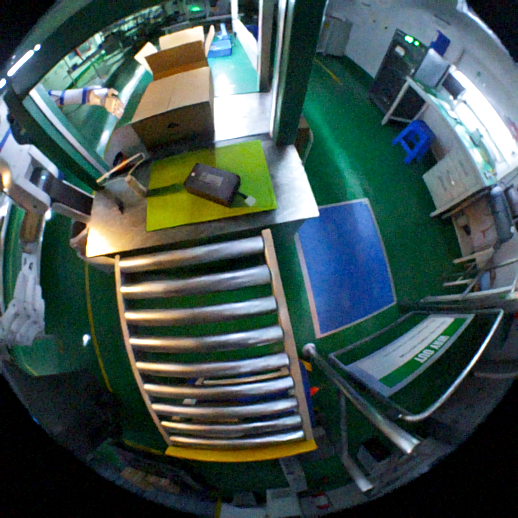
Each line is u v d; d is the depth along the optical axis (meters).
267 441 0.254
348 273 1.203
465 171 0.857
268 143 0.562
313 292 1.159
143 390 0.296
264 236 0.469
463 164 0.861
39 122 0.158
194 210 0.474
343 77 2.212
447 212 1.430
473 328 0.904
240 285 0.426
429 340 0.489
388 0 0.727
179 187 0.496
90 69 3.410
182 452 0.194
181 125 0.505
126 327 0.364
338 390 0.512
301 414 0.298
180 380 0.897
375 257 1.244
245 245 0.452
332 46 2.340
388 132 1.770
